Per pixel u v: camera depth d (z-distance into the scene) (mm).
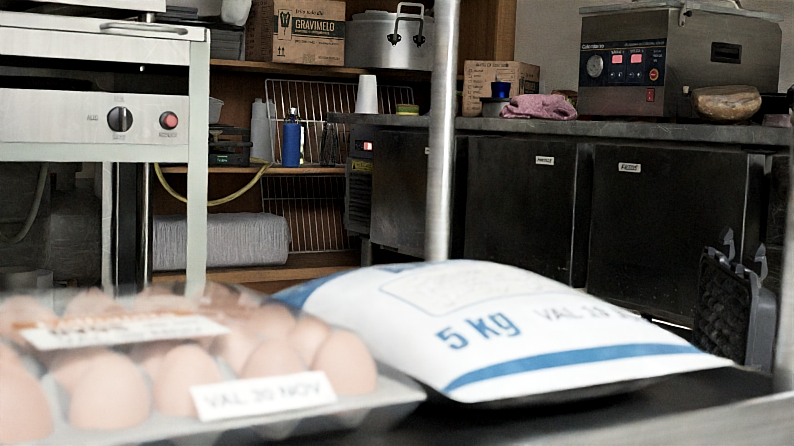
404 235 3230
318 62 3689
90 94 1629
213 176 4098
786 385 673
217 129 3655
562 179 2602
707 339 1899
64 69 2096
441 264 797
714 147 2278
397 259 4179
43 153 1600
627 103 2904
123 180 3548
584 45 3043
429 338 659
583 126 2600
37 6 2309
